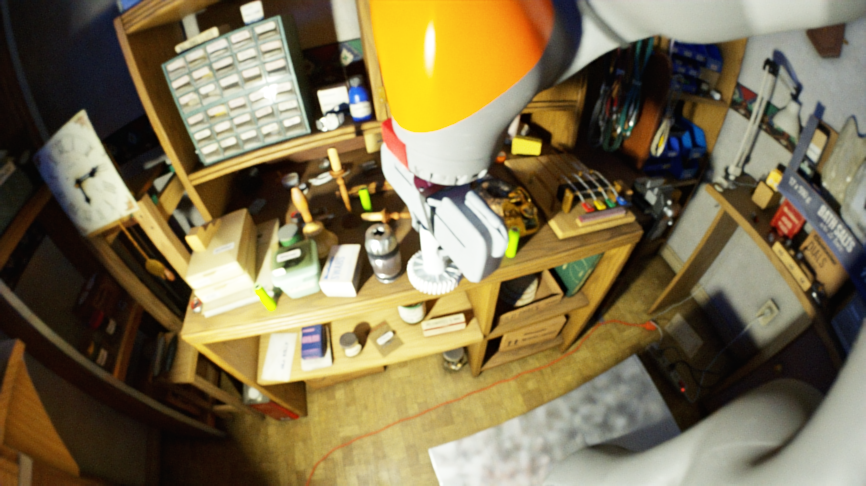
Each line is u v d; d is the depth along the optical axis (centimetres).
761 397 11.6
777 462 5.3
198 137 54.9
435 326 78.2
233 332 51.2
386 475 83.7
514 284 89.7
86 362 40.0
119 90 54.3
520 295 87.4
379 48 17.9
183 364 66.9
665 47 53.9
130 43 32.2
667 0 5.5
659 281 125.5
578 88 65.4
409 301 55.7
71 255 54.7
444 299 87.9
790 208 42.9
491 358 104.0
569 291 85.2
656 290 122.2
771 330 66.6
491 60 15.1
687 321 107.5
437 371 109.8
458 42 14.0
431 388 105.3
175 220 94.8
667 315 112.0
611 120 70.1
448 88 16.9
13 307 20.6
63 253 52.7
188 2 34.8
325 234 61.0
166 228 52.6
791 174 39.0
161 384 64.6
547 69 17.1
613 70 58.8
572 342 102.5
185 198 90.2
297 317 51.8
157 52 42.2
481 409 98.0
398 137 24.3
